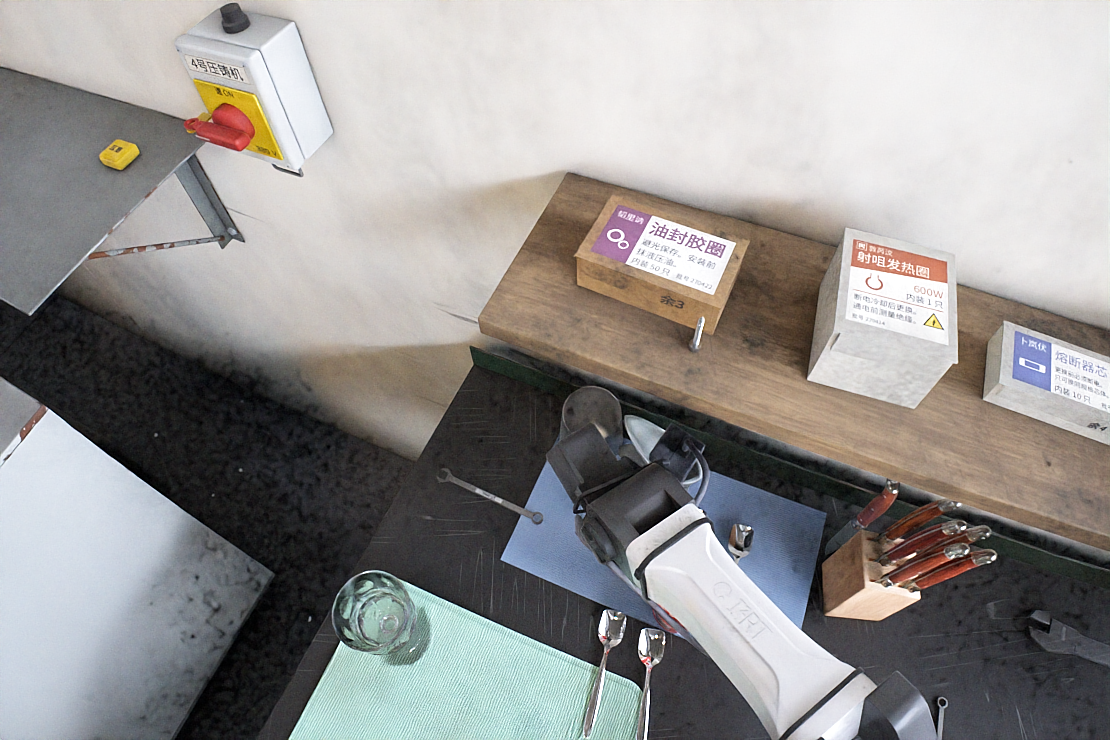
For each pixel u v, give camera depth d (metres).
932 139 0.485
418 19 0.598
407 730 0.711
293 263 1.106
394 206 0.849
